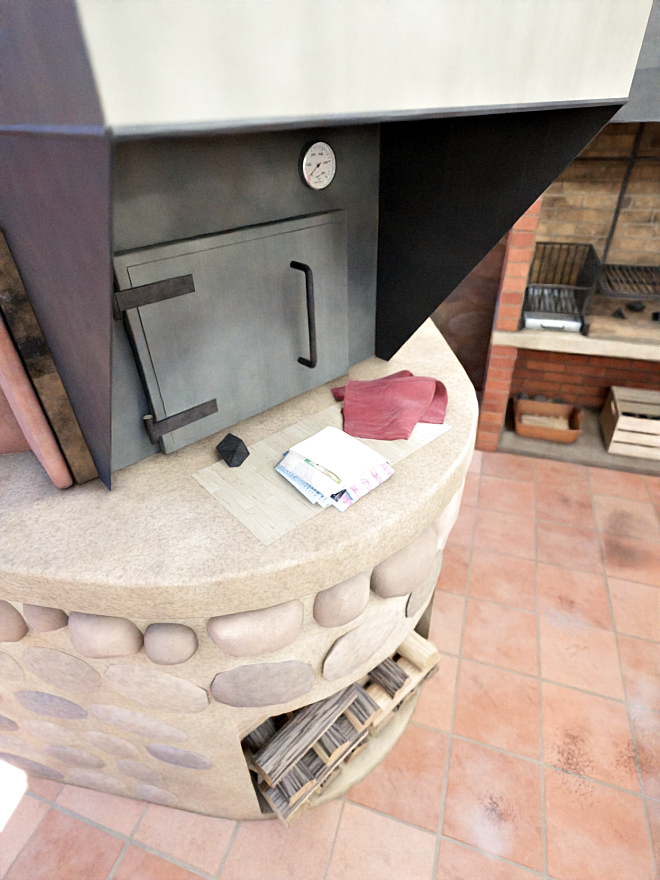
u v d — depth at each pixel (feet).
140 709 3.506
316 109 1.274
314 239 3.340
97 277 1.433
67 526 2.769
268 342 3.442
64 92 1.071
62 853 4.446
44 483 3.099
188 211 2.794
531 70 1.787
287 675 3.203
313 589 2.671
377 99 1.388
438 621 6.295
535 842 4.399
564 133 2.601
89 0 0.883
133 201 2.578
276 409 3.760
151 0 0.944
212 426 3.415
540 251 8.820
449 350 4.540
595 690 5.502
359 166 3.476
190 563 2.513
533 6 1.657
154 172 2.589
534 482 8.506
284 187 3.144
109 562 2.537
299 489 2.913
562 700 5.424
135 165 2.514
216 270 2.945
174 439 3.246
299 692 3.355
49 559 2.568
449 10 1.429
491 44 1.598
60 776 4.756
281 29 1.131
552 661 5.800
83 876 4.308
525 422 9.613
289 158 3.083
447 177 3.212
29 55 1.137
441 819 4.570
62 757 4.344
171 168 2.637
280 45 1.144
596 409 10.081
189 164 2.691
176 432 3.233
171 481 3.073
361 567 2.769
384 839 4.453
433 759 4.981
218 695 3.208
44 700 3.684
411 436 3.393
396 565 3.040
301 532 2.670
